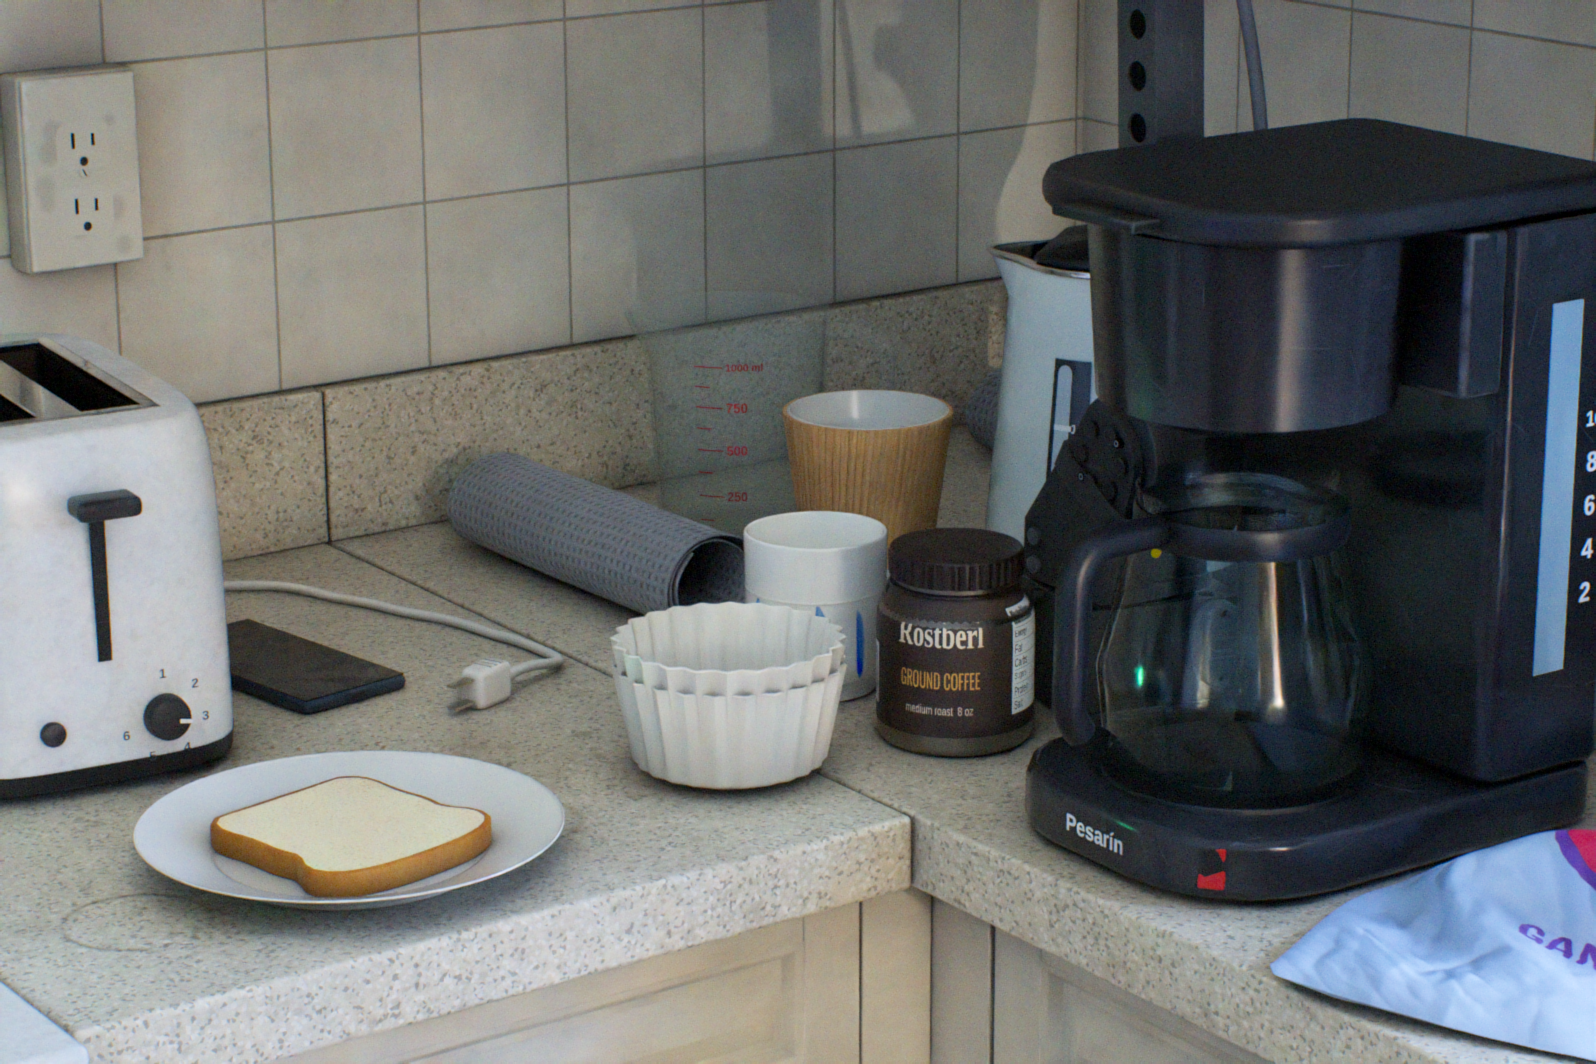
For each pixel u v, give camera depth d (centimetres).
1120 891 174.8
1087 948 175.1
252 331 227.8
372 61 228.5
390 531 235.6
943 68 255.0
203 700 190.0
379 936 169.7
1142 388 170.5
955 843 182.5
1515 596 175.6
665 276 245.2
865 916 192.0
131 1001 162.5
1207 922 171.0
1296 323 166.9
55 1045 156.7
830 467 217.5
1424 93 235.1
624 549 215.5
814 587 199.5
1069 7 260.4
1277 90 246.3
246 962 166.7
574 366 241.0
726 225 247.2
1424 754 180.5
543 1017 181.0
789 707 185.6
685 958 185.3
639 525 216.4
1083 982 185.0
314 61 226.1
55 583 184.2
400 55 229.5
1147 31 188.6
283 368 229.6
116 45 218.1
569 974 174.2
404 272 233.2
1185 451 192.2
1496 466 173.5
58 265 215.9
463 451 237.4
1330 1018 161.4
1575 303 173.3
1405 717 181.2
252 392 228.7
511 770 185.5
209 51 221.7
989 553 192.4
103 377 195.0
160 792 188.5
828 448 217.2
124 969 166.0
